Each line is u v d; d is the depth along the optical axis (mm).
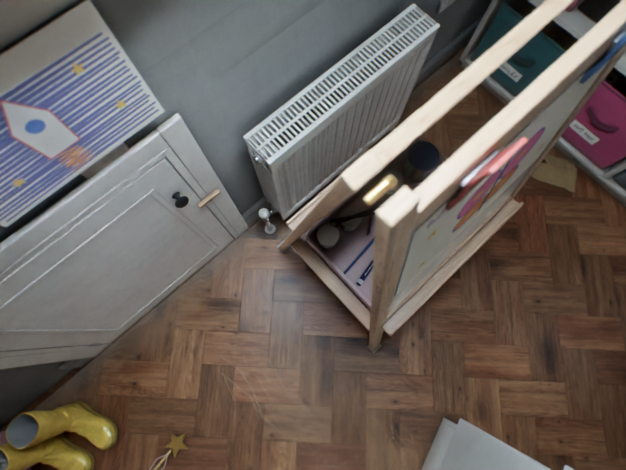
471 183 360
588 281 1341
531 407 1233
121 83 508
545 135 600
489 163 367
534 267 1353
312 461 1188
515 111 369
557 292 1330
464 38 1514
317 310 1309
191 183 853
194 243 1130
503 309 1314
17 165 489
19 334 821
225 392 1239
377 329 840
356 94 871
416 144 964
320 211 464
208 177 887
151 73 564
